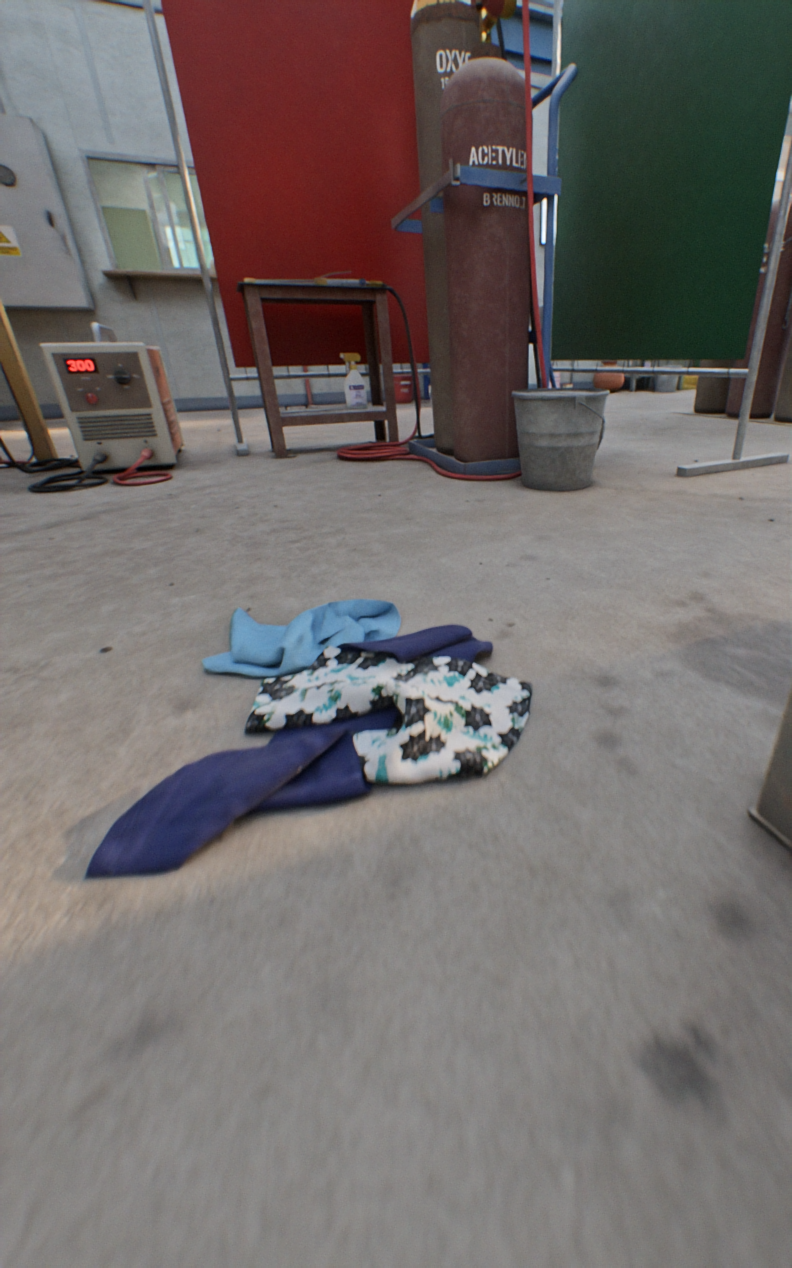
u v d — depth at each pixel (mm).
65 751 531
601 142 1988
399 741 487
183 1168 254
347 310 2288
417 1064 290
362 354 2381
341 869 402
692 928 356
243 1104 276
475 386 1643
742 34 1456
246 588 904
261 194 2015
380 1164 254
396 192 2195
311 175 2059
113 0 3182
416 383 2301
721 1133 262
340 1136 264
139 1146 262
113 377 1749
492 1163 254
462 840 424
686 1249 229
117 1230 237
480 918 365
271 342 2218
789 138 10023
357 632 711
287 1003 319
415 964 338
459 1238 233
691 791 467
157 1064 292
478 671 631
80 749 533
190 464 2015
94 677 655
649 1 1688
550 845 418
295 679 628
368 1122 269
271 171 2002
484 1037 301
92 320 3720
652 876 392
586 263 2195
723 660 665
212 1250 231
